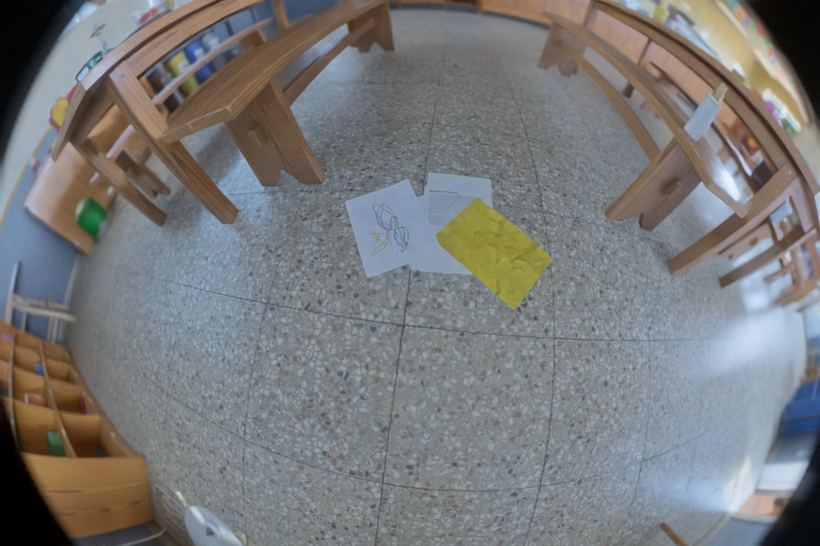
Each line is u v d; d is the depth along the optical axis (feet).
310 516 1.371
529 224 2.323
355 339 1.956
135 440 1.349
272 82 1.351
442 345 1.928
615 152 2.880
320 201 2.463
